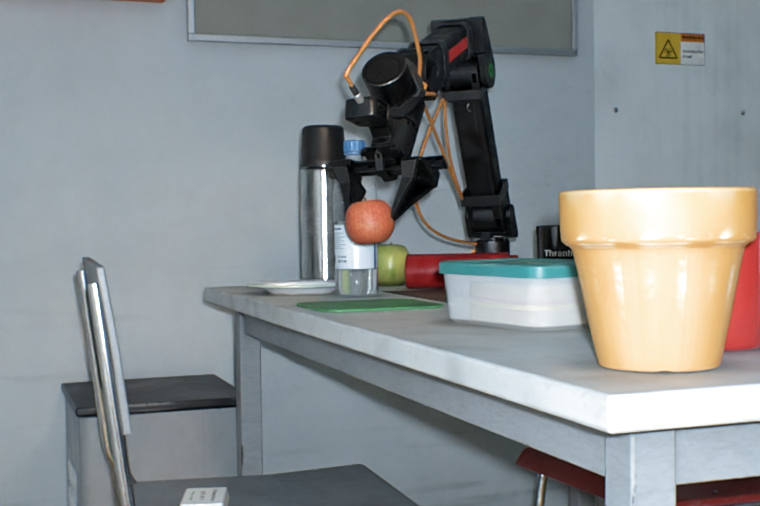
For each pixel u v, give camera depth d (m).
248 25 2.354
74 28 2.249
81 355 2.269
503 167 2.576
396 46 2.463
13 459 2.229
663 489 0.769
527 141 2.596
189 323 2.341
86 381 2.273
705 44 2.756
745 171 2.804
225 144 2.358
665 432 0.769
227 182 2.361
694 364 0.796
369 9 2.444
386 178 1.511
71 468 2.099
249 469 1.881
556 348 0.959
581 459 0.839
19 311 2.226
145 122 2.301
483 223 1.939
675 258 0.776
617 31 2.672
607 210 0.783
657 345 0.791
